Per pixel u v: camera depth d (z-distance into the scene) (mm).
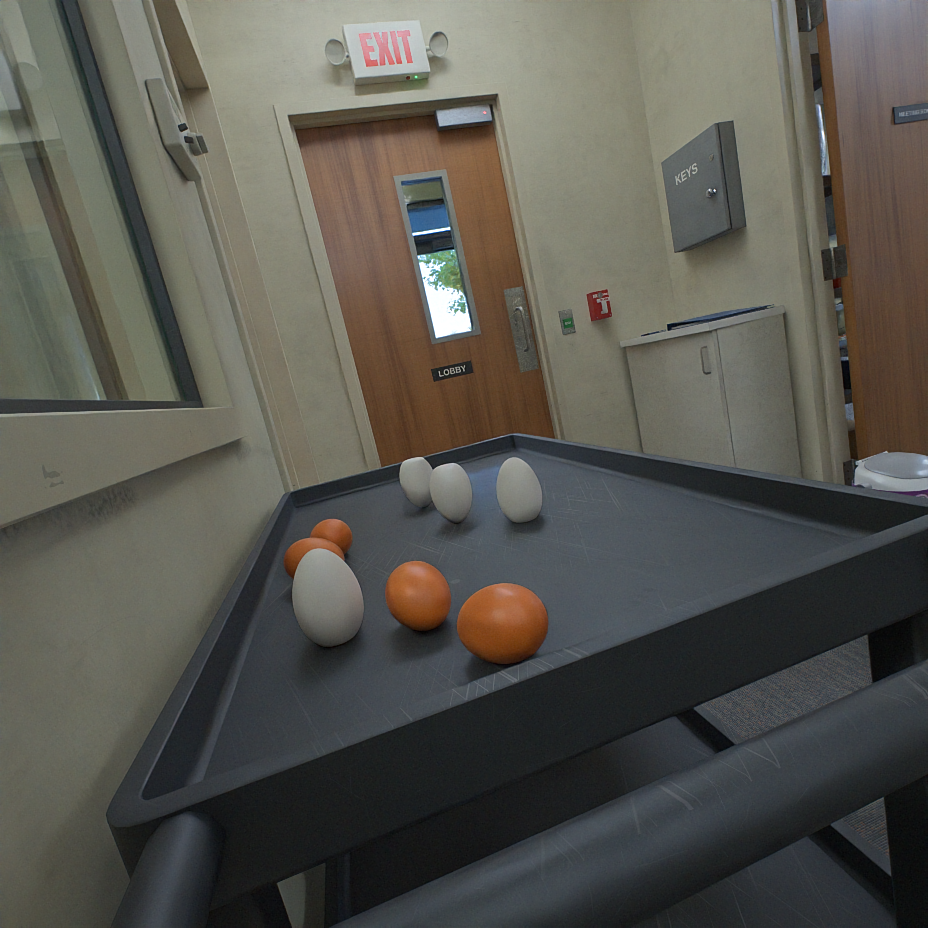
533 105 2314
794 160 1831
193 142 821
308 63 2069
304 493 915
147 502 370
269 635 401
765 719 1253
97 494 302
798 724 170
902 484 1335
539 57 2298
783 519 399
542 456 865
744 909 421
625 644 235
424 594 334
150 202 661
